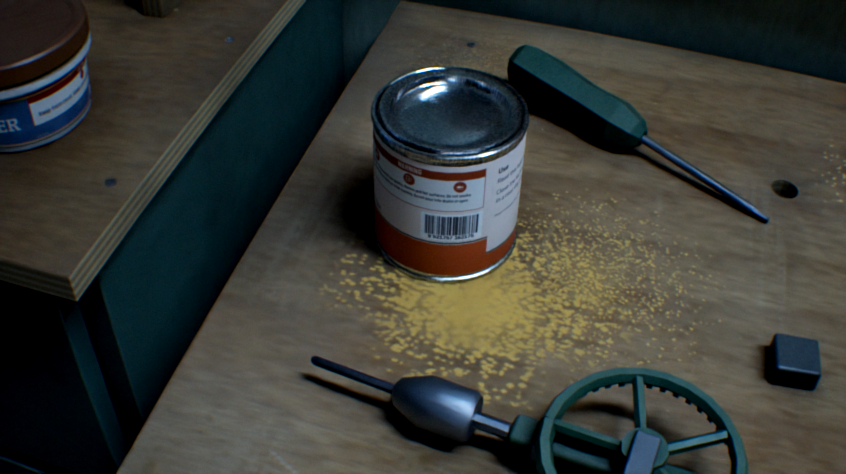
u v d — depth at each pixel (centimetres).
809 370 45.7
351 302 50.4
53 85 50.0
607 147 61.7
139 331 54.3
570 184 58.6
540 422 40.6
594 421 44.9
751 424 44.8
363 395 45.7
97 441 56.8
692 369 47.5
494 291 51.3
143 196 50.2
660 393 46.3
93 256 46.0
